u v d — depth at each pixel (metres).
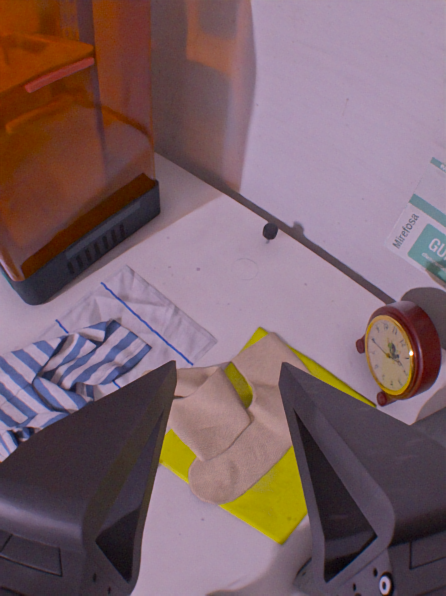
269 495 0.419
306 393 0.093
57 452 0.059
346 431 0.072
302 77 0.482
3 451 0.411
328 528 0.074
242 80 0.558
